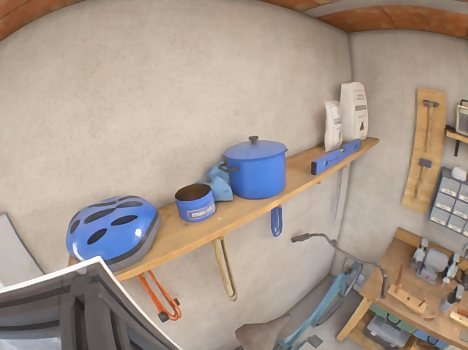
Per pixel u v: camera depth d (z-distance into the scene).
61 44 0.313
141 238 0.403
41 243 0.414
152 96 0.511
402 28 0.596
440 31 0.361
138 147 0.533
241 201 0.586
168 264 0.703
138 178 0.558
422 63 0.617
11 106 0.277
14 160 0.323
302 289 1.568
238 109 0.680
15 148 0.319
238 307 1.071
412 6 0.309
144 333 0.104
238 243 0.881
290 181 0.658
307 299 1.653
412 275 0.780
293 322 1.456
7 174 0.314
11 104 0.275
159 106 0.531
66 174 0.432
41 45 0.274
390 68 0.818
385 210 1.167
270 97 0.742
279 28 0.664
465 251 0.544
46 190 0.404
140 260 0.397
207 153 0.664
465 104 0.450
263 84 0.706
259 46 0.644
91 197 0.490
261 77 0.691
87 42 0.357
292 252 1.201
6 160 0.304
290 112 0.826
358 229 1.427
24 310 0.051
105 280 0.096
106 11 0.346
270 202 0.556
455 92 0.491
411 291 0.690
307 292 1.688
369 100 1.035
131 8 0.381
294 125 0.863
